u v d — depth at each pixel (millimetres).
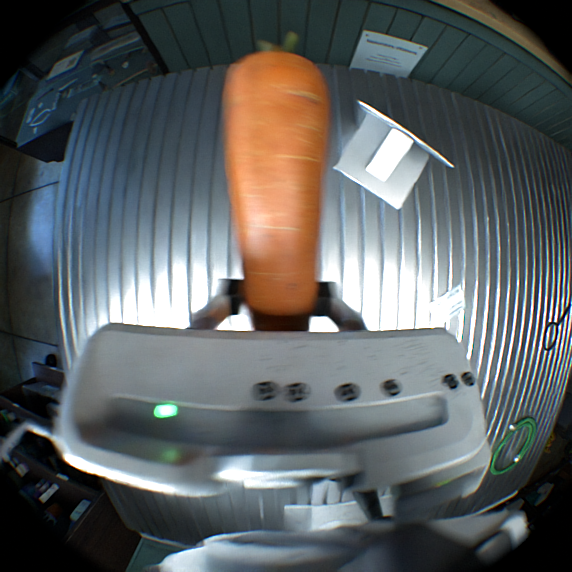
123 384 83
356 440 80
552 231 432
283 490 437
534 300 436
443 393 92
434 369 102
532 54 308
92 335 96
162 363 94
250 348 105
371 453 74
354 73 399
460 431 78
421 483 73
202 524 439
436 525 65
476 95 630
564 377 458
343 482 90
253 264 129
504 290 431
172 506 434
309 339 111
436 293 425
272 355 103
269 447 77
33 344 1162
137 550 997
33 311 1153
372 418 87
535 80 409
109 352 92
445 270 424
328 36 511
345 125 405
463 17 310
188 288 414
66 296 403
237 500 436
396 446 76
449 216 420
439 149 421
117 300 407
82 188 393
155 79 386
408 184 398
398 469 69
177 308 412
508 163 420
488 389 442
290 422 85
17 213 1110
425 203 416
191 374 92
